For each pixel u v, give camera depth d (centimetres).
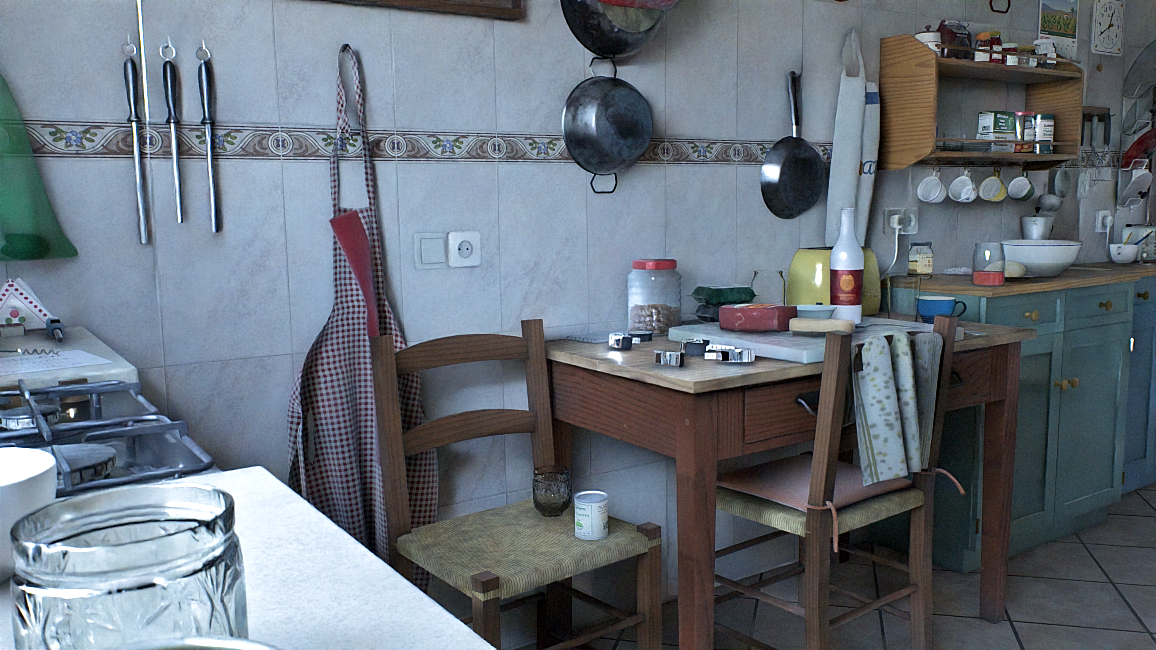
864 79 280.3
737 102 265.0
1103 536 315.7
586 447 248.5
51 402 121.3
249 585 55.3
